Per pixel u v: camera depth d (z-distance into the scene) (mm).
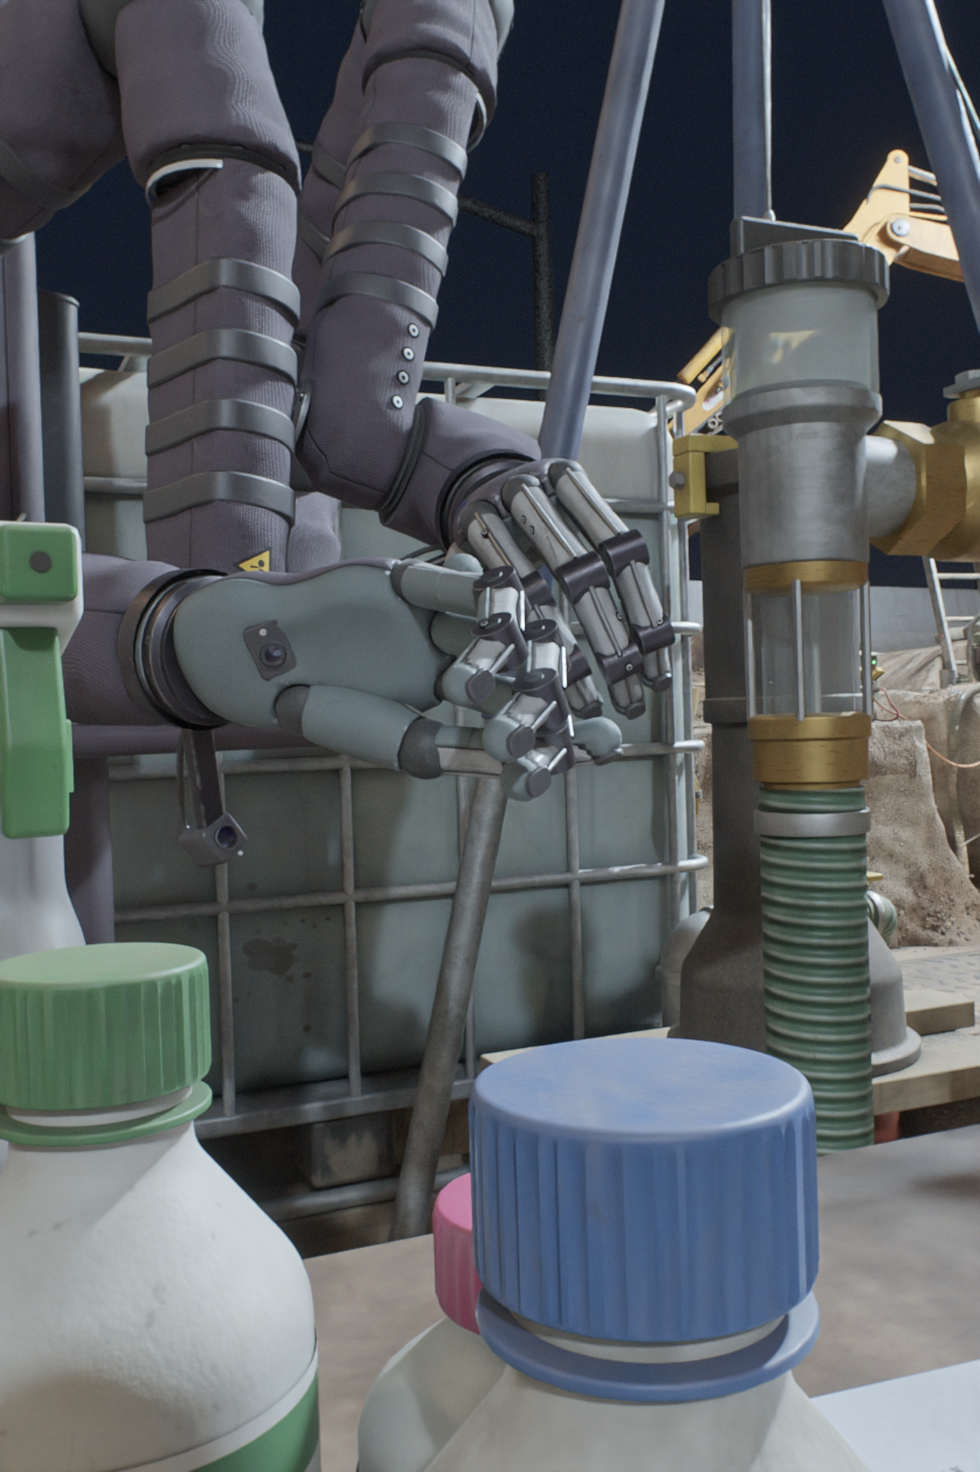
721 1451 112
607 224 1457
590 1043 139
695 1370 111
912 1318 375
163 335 643
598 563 488
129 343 1610
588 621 495
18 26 663
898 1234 434
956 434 784
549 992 1873
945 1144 520
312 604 472
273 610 478
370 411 668
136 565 541
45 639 287
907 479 758
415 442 683
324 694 483
